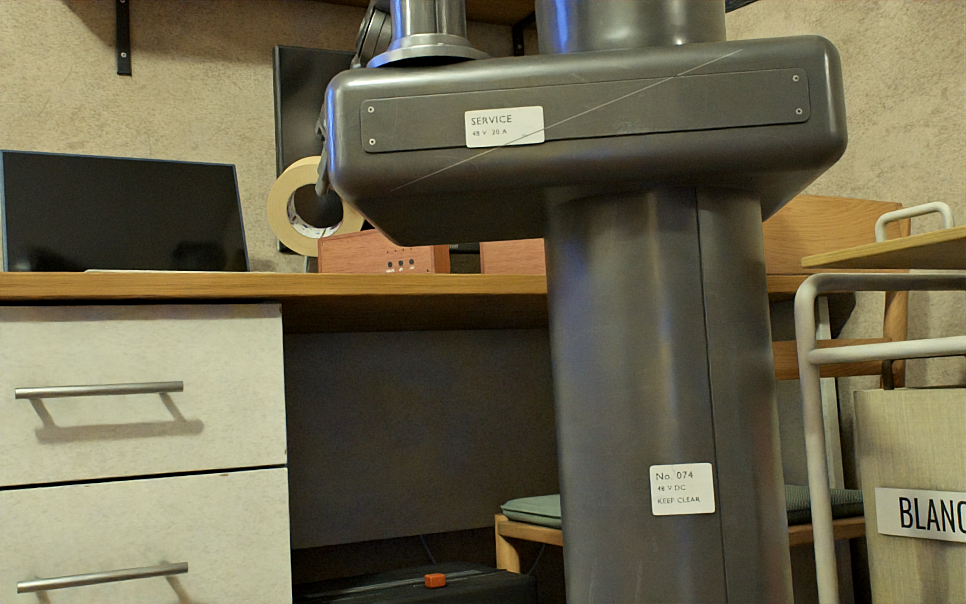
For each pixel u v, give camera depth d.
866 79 1.481
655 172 0.677
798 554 1.535
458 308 1.372
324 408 1.670
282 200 1.413
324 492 1.654
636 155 0.672
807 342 1.094
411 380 1.743
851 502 1.293
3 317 1.002
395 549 1.780
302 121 1.626
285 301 1.161
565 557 0.752
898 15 1.431
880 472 1.043
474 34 1.968
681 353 0.696
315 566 1.715
